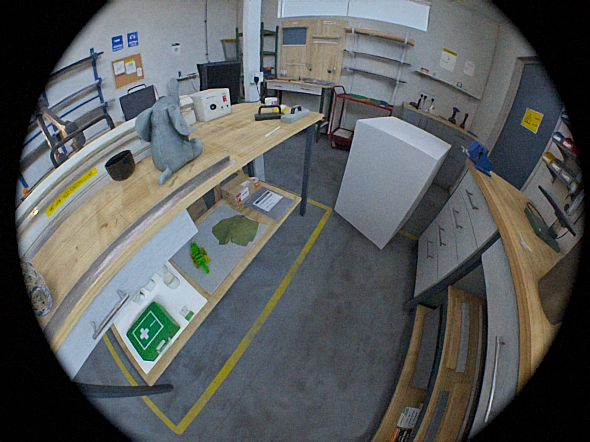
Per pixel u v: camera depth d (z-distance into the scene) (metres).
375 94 2.210
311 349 0.829
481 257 0.488
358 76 2.147
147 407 0.372
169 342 0.590
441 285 0.700
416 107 1.740
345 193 1.431
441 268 0.755
